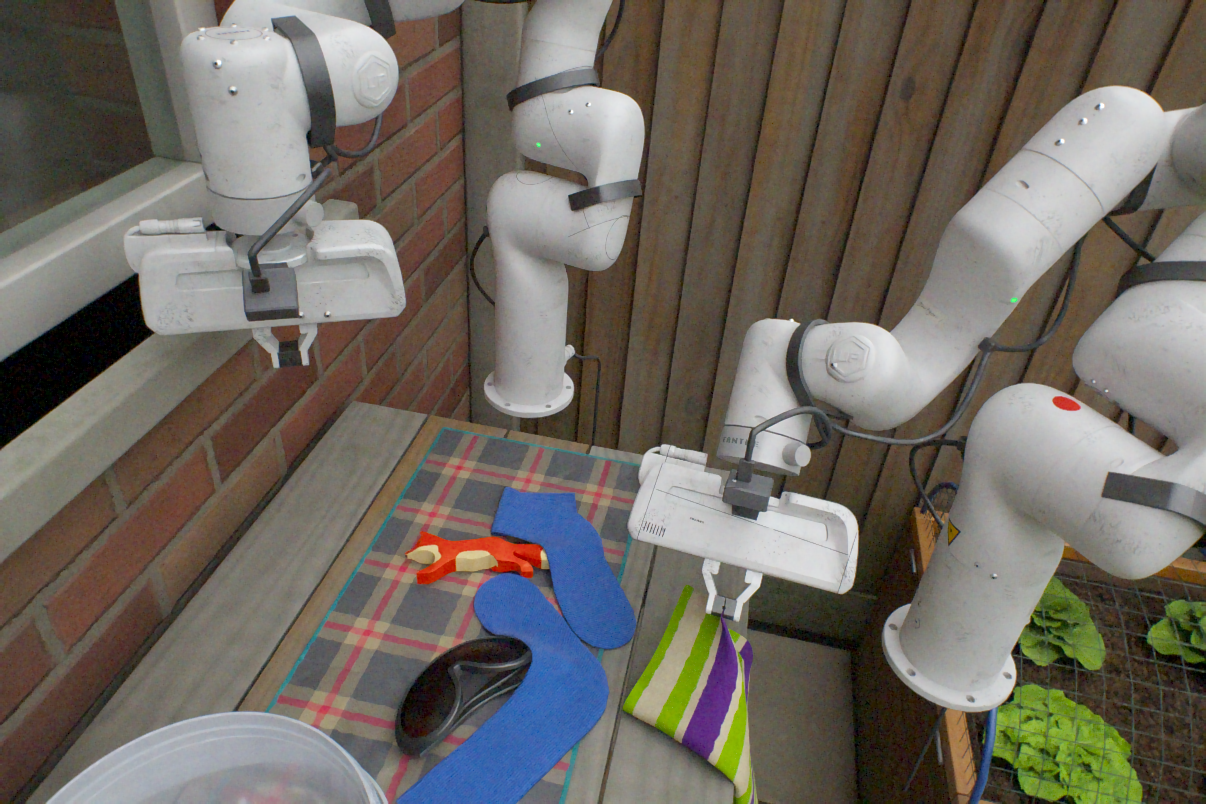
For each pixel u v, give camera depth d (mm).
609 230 969
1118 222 1327
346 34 621
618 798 713
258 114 587
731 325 1563
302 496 985
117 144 1000
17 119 1365
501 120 1405
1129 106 650
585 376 1695
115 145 1001
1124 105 651
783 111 1337
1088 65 1224
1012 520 713
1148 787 1246
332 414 1131
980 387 1529
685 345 1609
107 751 719
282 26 614
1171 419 632
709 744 731
